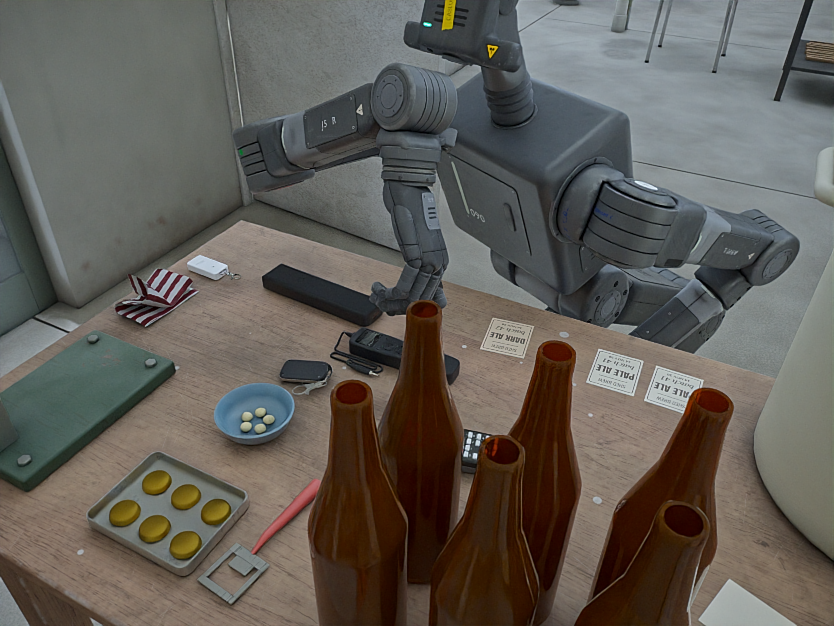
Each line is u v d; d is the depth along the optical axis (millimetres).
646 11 5853
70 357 861
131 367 848
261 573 642
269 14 2355
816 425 640
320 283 1001
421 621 611
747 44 5062
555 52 4789
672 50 4891
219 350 909
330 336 938
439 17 837
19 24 1807
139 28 2146
